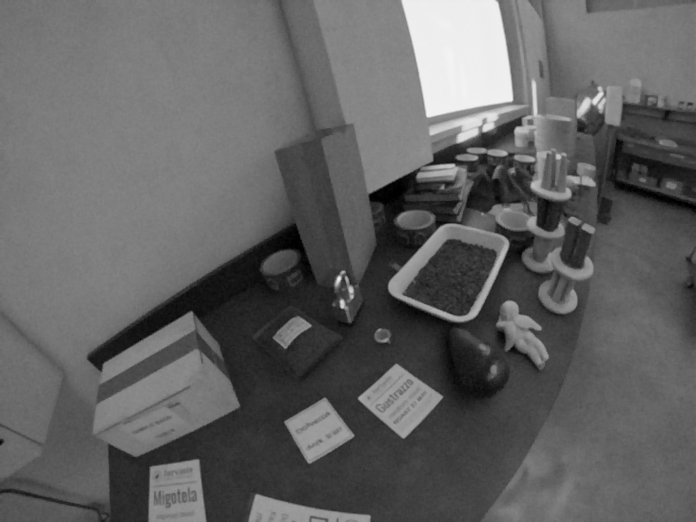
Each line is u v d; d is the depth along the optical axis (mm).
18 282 222
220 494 197
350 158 441
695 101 859
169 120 363
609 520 280
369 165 551
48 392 231
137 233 390
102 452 377
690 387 407
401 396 290
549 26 1781
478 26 1076
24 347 224
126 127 313
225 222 508
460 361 264
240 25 361
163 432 249
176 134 383
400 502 174
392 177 609
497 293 386
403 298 392
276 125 506
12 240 205
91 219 317
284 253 575
